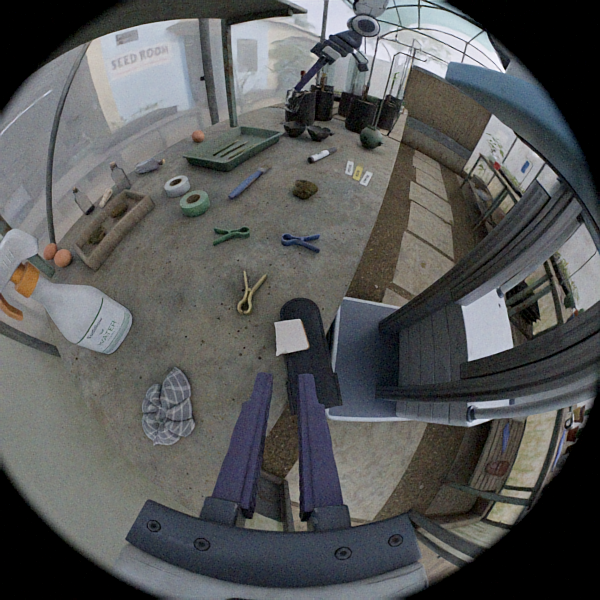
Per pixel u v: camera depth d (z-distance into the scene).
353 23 0.109
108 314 0.189
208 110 0.631
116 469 0.233
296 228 0.328
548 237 0.108
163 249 0.303
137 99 0.338
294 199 0.365
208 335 0.241
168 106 0.463
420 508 0.475
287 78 0.830
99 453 0.235
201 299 0.263
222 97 0.629
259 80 0.698
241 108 0.770
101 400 0.182
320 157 0.448
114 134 0.365
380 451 0.725
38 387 0.200
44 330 0.382
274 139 0.475
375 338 0.796
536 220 0.125
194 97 0.522
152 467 0.151
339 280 0.283
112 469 0.222
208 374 0.218
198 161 0.413
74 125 0.209
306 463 0.059
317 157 0.439
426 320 0.617
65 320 0.130
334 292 0.274
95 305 0.166
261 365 0.227
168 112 0.484
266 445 0.760
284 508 0.425
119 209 0.314
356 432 0.786
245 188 0.370
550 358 0.082
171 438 0.166
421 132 2.255
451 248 1.389
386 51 1.249
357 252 0.309
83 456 0.180
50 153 0.179
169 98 0.438
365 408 0.660
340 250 0.309
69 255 0.277
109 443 0.299
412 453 0.695
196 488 0.146
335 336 0.802
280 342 0.214
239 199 0.362
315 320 0.247
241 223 0.331
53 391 0.252
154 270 0.283
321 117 0.637
